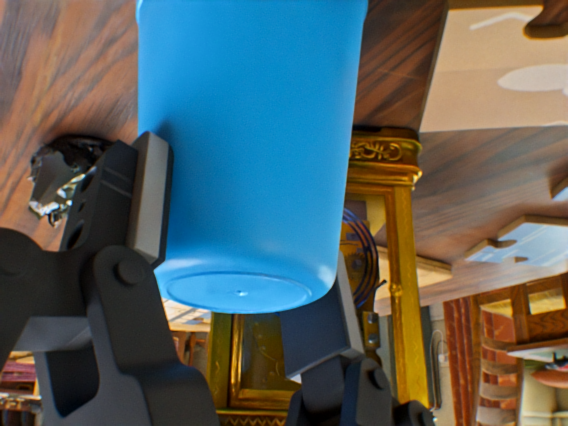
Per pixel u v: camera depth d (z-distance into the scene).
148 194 0.102
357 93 0.208
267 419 0.183
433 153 0.249
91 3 0.167
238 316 0.197
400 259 0.214
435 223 0.329
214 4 0.120
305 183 0.116
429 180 0.275
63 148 0.237
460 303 3.264
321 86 0.126
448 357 3.249
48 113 0.227
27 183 0.291
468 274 0.427
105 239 0.094
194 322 0.593
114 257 0.086
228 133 0.112
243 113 0.113
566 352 1.465
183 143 0.114
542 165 0.257
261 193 0.110
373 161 0.223
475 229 0.337
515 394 2.226
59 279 0.082
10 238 0.074
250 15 0.119
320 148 0.121
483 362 2.120
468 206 0.304
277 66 0.119
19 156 0.263
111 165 0.105
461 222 0.327
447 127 0.218
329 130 0.125
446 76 0.188
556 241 0.337
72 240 0.101
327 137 0.124
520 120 0.212
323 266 0.117
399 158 0.225
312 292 0.126
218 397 0.186
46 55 0.191
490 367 2.162
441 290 0.474
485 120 0.213
